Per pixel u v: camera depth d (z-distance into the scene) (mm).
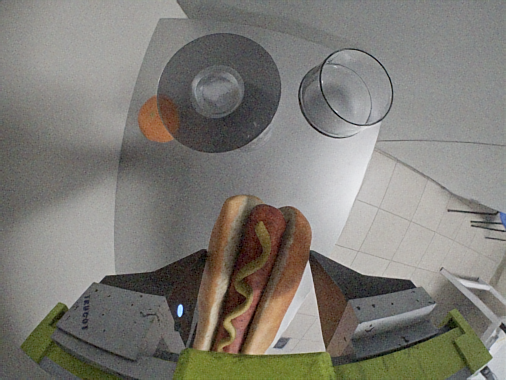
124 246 314
